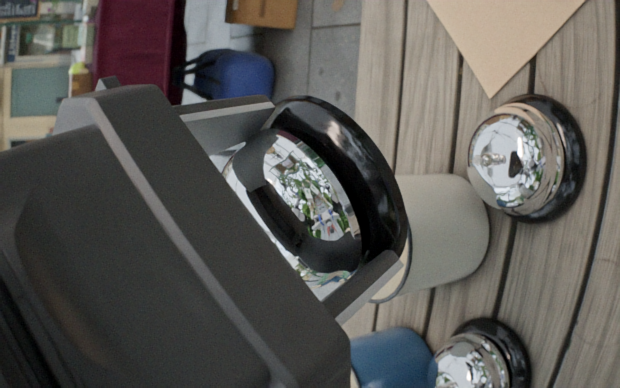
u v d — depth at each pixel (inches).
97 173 4.36
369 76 17.20
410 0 14.95
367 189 6.79
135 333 3.66
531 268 11.58
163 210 4.47
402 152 15.95
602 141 9.57
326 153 6.96
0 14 156.30
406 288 11.74
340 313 5.50
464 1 12.83
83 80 54.71
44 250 3.56
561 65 10.38
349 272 7.31
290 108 7.44
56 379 2.93
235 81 70.92
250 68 71.11
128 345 3.56
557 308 10.80
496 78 12.18
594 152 9.79
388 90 16.35
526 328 11.67
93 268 3.79
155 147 4.84
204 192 4.86
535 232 11.47
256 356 4.17
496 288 12.66
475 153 10.99
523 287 11.81
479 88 12.86
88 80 55.04
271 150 6.95
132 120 4.87
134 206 4.40
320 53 64.18
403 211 6.94
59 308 3.28
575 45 9.92
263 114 7.50
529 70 11.33
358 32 56.56
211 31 101.82
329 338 4.61
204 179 4.96
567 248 10.58
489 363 11.39
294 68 70.56
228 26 92.89
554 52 10.51
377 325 17.53
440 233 11.67
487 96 12.63
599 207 9.79
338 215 6.69
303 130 7.17
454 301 14.10
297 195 6.57
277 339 4.29
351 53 58.12
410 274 11.39
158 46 54.60
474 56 12.78
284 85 73.52
